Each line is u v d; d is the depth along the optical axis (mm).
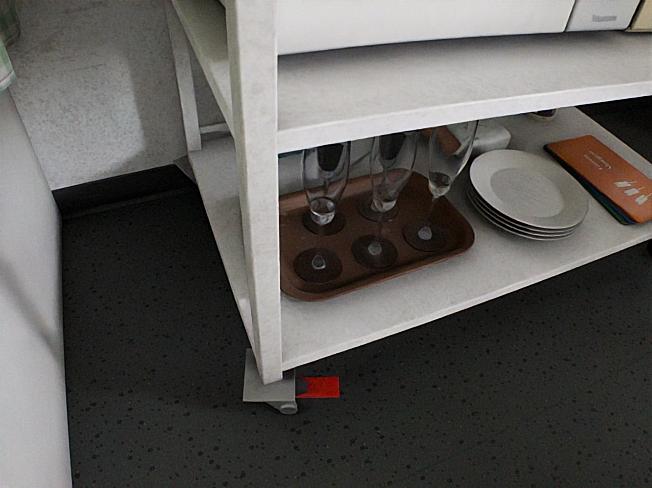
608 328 732
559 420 614
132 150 808
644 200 745
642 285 805
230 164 756
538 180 729
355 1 338
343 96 336
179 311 708
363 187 718
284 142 304
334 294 556
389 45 413
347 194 709
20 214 588
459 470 562
